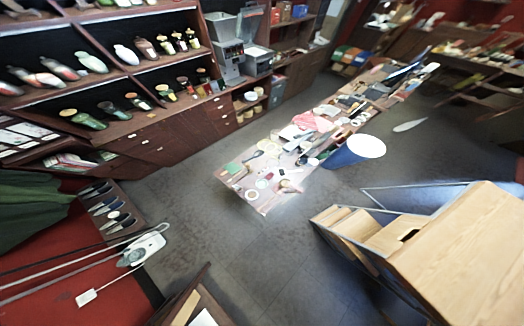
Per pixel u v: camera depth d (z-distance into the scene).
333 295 1.140
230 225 1.403
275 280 1.181
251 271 1.210
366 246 0.680
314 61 2.046
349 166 1.820
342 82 2.961
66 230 1.058
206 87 1.188
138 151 1.195
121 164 1.262
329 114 1.135
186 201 1.522
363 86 1.355
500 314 0.462
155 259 1.239
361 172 1.776
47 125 0.763
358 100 1.132
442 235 0.587
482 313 0.462
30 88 0.701
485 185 0.719
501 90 1.998
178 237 1.335
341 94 1.314
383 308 1.105
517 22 2.456
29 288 0.719
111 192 1.355
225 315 0.900
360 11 2.226
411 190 1.659
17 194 0.670
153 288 1.112
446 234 0.589
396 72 1.200
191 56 0.964
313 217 1.430
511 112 2.540
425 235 0.586
